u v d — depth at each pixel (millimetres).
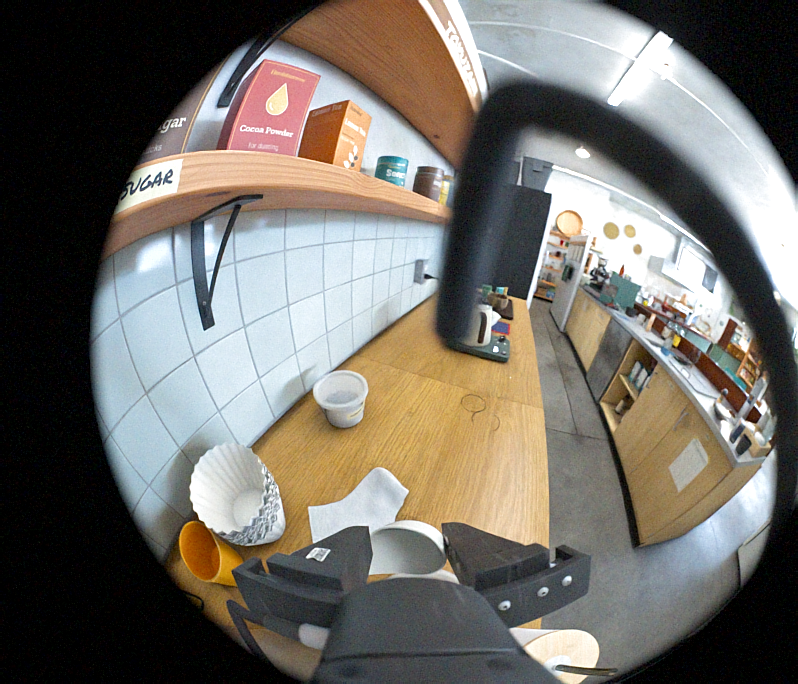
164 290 100
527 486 380
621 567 662
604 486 1251
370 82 237
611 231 5322
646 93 645
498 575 58
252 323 286
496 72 1268
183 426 142
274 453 313
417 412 515
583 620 408
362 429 435
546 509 334
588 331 2770
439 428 485
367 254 590
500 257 2618
